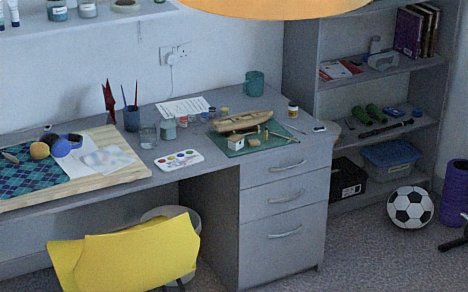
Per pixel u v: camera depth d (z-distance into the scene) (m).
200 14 3.194
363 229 3.695
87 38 3.008
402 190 3.628
